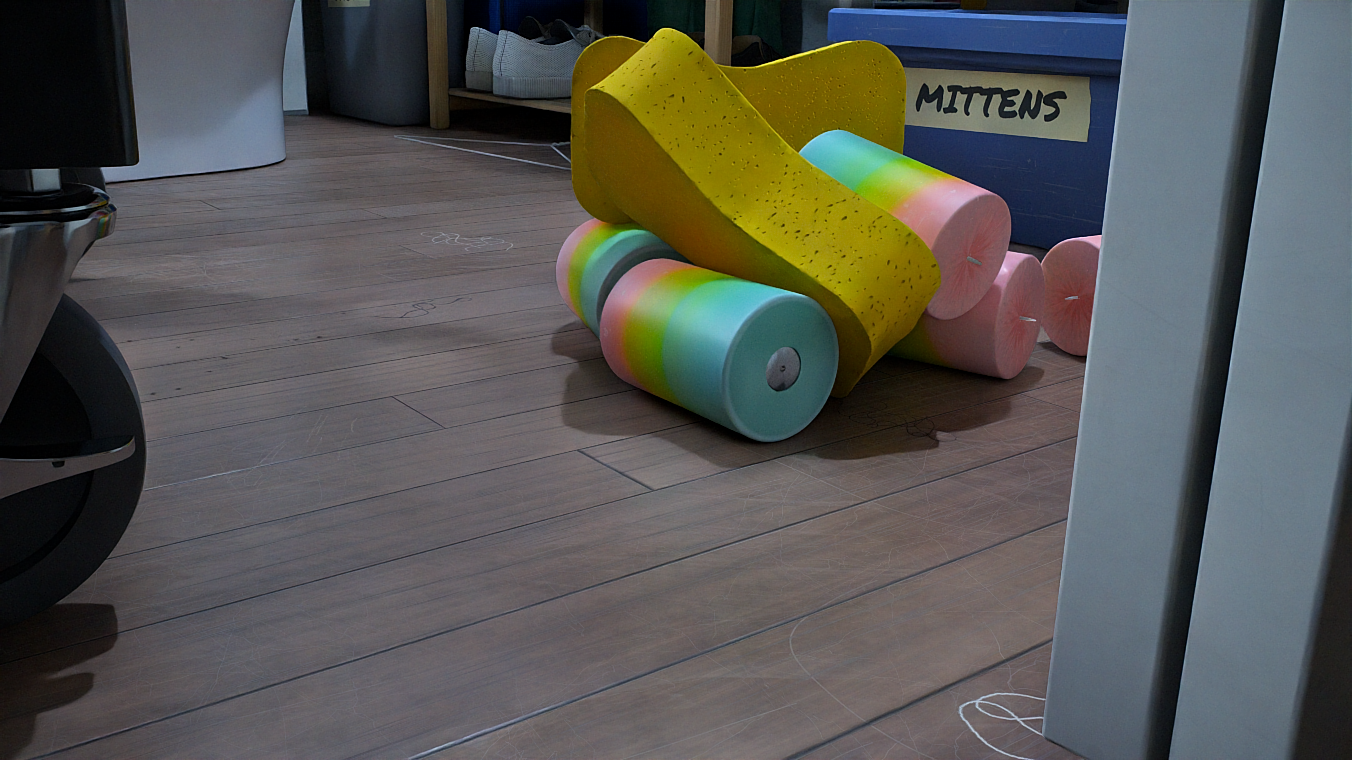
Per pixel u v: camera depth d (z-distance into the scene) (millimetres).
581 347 716
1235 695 268
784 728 351
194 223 1054
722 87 595
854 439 578
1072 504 293
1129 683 290
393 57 1754
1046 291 731
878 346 577
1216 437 274
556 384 648
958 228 599
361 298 816
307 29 2022
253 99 1346
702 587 432
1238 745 269
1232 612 266
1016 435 587
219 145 1323
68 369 375
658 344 582
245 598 418
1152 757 291
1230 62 248
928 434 585
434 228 1053
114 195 1182
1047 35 935
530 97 1603
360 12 1785
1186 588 282
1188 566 280
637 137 593
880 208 574
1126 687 291
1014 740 347
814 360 573
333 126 1774
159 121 1269
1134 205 268
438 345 714
